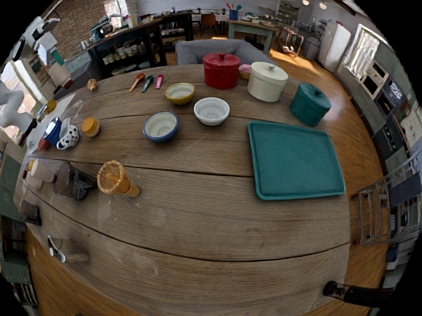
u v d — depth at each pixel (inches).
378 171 41.16
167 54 91.76
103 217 10.74
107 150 13.77
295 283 7.65
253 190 11.39
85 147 14.29
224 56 14.80
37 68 28.03
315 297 6.39
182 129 14.25
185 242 9.93
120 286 8.09
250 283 8.26
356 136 52.32
